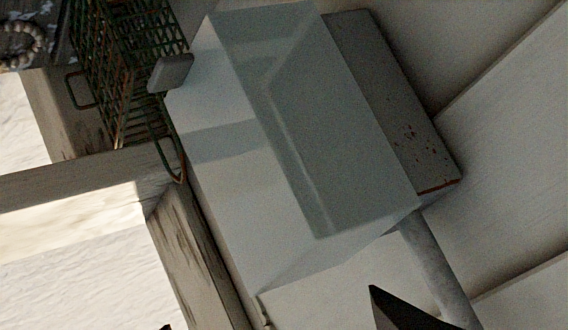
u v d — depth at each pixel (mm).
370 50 443
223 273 714
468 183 431
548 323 402
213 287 708
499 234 424
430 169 416
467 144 422
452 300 420
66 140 720
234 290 710
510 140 397
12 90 1242
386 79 437
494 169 412
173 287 796
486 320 440
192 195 741
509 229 417
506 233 420
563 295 388
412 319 167
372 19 458
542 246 405
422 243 431
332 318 593
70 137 715
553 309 396
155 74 419
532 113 381
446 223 456
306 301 617
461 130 423
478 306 442
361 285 547
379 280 528
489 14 396
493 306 432
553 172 381
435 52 433
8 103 1261
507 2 385
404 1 441
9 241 693
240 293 706
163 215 774
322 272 584
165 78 424
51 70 742
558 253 398
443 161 423
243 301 705
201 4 663
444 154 426
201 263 719
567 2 346
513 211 410
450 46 423
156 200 770
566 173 375
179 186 740
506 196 411
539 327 408
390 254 509
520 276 411
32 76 773
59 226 715
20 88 1251
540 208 395
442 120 432
